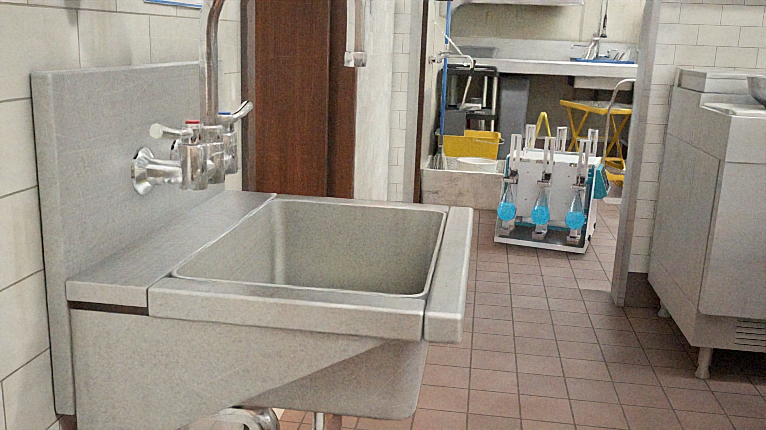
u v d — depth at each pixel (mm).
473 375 2446
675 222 2726
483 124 6679
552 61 6404
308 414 2153
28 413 672
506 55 7122
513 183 4017
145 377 696
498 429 2112
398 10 2996
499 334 2796
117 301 675
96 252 732
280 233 1049
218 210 964
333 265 1050
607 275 3566
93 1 732
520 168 4048
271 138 2197
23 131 636
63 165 663
